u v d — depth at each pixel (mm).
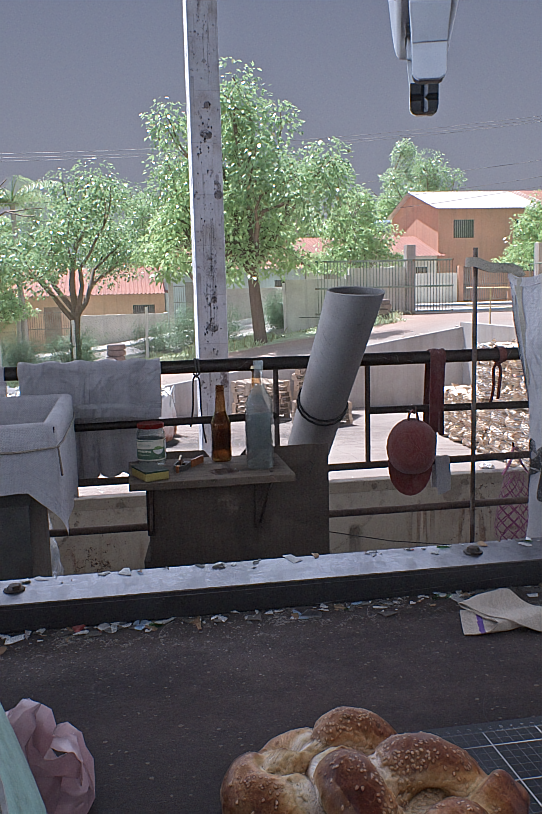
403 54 544
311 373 2408
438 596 1030
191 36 9299
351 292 2262
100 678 836
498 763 666
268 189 27819
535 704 764
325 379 2372
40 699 796
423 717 746
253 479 2243
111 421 2512
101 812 621
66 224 29090
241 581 1006
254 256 29084
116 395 2453
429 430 2550
